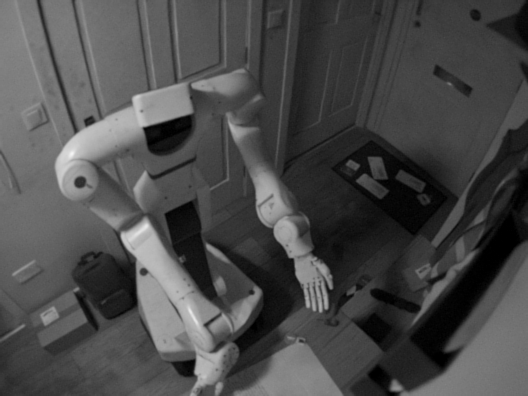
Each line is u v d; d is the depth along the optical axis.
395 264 1.773
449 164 2.588
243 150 1.191
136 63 1.388
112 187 0.861
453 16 1.961
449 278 0.837
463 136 2.372
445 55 2.166
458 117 2.332
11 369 1.685
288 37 1.833
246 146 1.185
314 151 2.866
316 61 2.233
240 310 1.718
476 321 0.388
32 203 1.428
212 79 0.892
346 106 2.842
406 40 2.344
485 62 1.957
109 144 0.775
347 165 2.788
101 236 1.868
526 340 0.192
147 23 1.296
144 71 1.440
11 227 1.409
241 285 1.753
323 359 1.095
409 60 2.416
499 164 1.072
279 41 1.828
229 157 2.193
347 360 1.094
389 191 2.657
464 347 0.365
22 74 1.065
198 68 1.621
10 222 1.391
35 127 1.234
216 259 1.831
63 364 1.765
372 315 1.589
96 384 1.724
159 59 1.447
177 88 0.760
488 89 2.037
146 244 0.939
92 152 0.760
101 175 0.807
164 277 0.936
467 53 2.028
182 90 0.765
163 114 0.763
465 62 2.074
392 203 2.590
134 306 2.034
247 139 1.190
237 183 2.418
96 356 1.823
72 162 0.742
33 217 1.474
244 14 1.571
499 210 0.769
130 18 1.233
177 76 1.580
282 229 1.089
